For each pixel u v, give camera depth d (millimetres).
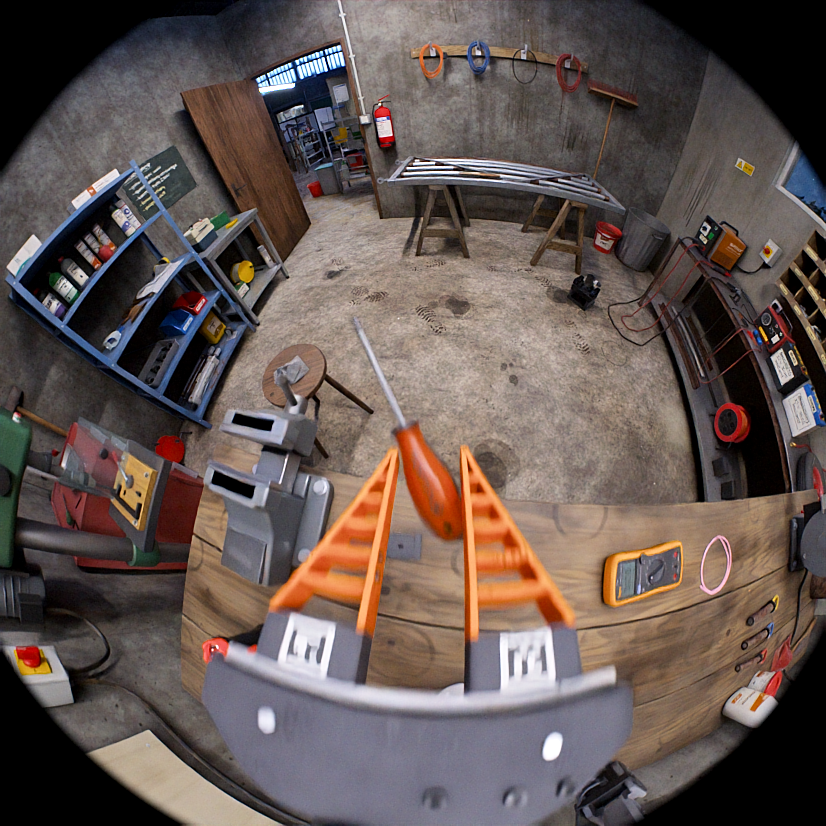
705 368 1110
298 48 651
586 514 344
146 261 1040
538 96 949
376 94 1180
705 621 182
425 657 284
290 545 344
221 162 1135
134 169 485
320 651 60
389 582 344
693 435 1114
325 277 2106
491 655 57
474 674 52
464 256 1982
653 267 1743
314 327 1835
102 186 387
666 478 1058
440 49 707
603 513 339
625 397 1311
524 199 1955
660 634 212
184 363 1608
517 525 357
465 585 90
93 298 734
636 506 330
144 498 423
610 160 1223
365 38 644
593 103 806
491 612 305
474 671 53
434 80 1020
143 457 498
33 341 389
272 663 54
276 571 304
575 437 1265
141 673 185
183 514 868
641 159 1046
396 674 274
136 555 411
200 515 416
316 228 2653
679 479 1032
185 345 1276
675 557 246
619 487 1107
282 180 1925
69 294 494
